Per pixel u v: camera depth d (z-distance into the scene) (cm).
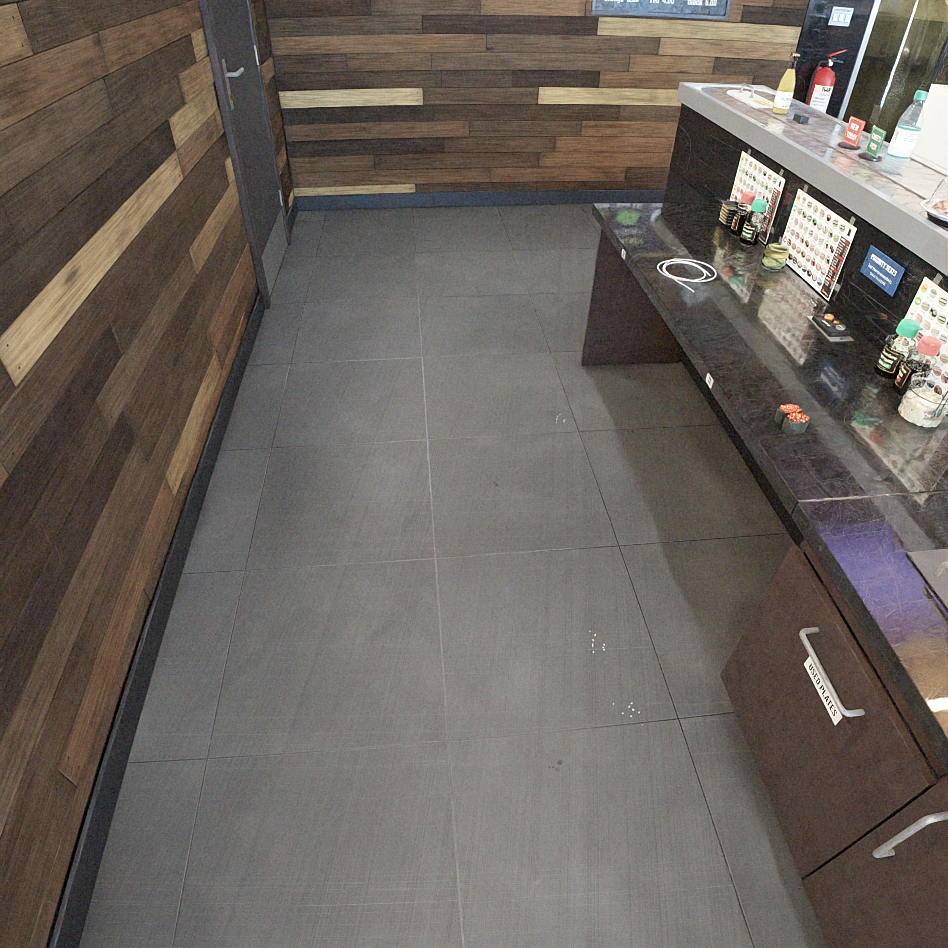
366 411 256.2
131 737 151.6
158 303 189.2
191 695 162.5
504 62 378.3
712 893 129.4
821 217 177.7
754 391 143.2
